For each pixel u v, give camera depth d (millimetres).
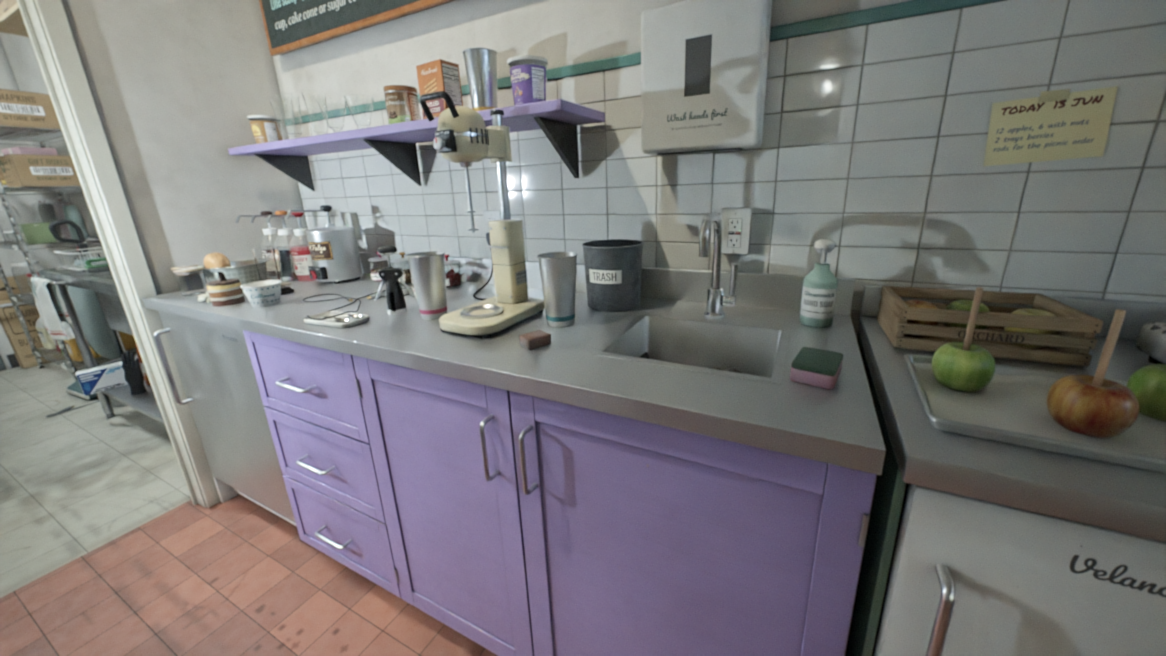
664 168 1171
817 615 630
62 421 2508
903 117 911
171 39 1532
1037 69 804
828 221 1025
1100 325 687
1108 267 829
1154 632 456
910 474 512
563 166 1311
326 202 1893
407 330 1042
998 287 913
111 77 1412
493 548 965
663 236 1223
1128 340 818
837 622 618
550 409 767
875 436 546
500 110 1013
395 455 1051
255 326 1176
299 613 1293
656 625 793
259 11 1759
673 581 746
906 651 586
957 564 528
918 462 505
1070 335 736
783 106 1006
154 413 2091
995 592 516
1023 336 730
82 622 1291
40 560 1524
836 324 969
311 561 1477
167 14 1516
